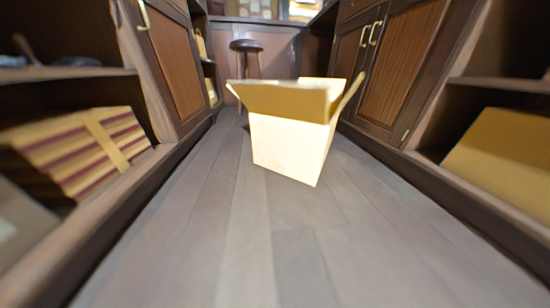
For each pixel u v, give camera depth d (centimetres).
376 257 30.3
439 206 42.4
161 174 50.0
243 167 59.6
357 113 76.5
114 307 22.1
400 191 48.3
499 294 23.5
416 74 45.4
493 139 31.8
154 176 46.5
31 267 18.5
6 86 32.7
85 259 25.5
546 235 22.8
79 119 29.6
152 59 45.0
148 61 43.2
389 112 56.5
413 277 26.9
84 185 30.1
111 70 33.7
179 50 62.6
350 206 42.6
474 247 31.4
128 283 25.1
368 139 73.2
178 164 60.5
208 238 33.5
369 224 37.4
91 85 41.4
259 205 42.5
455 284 25.5
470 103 44.3
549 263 23.6
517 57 37.4
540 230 23.8
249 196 45.6
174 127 55.9
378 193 47.4
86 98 43.0
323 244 32.8
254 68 148.0
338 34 86.0
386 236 34.4
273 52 142.9
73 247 22.2
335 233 35.1
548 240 22.5
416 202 43.9
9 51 32.7
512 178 29.0
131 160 42.4
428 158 47.9
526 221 25.7
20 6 29.0
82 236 23.8
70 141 27.9
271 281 26.6
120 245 31.0
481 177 34.2
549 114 29.5
